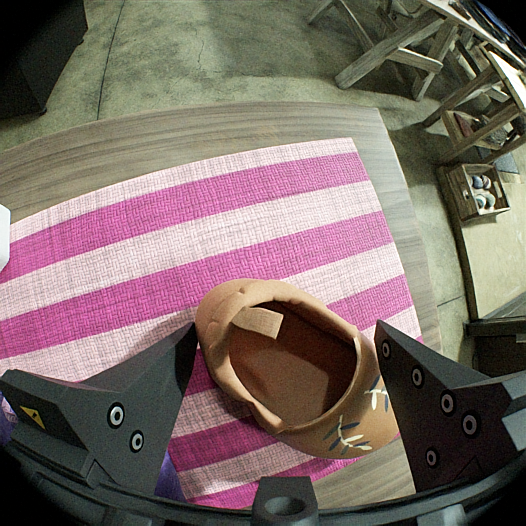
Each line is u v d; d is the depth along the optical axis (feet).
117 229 0.451
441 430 0.213
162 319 0.445
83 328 0.408
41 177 0.434
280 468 0.438
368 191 0.578
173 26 3.897
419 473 0.233
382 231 0.568
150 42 3.730
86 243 0.433
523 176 5.661
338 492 0.457
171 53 3.770
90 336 0.409
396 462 0.497
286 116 0.577
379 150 0.620
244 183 0.518
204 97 3.739
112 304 0.428
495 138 4.120
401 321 0.544
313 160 0.560
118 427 0.211
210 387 0.442
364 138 0.616
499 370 3.580
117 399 0.218
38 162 0.435
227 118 0.545
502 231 4.562
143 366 0.276
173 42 3.823
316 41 4.532
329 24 4.786
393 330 0.352
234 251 0.492
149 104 3.530
